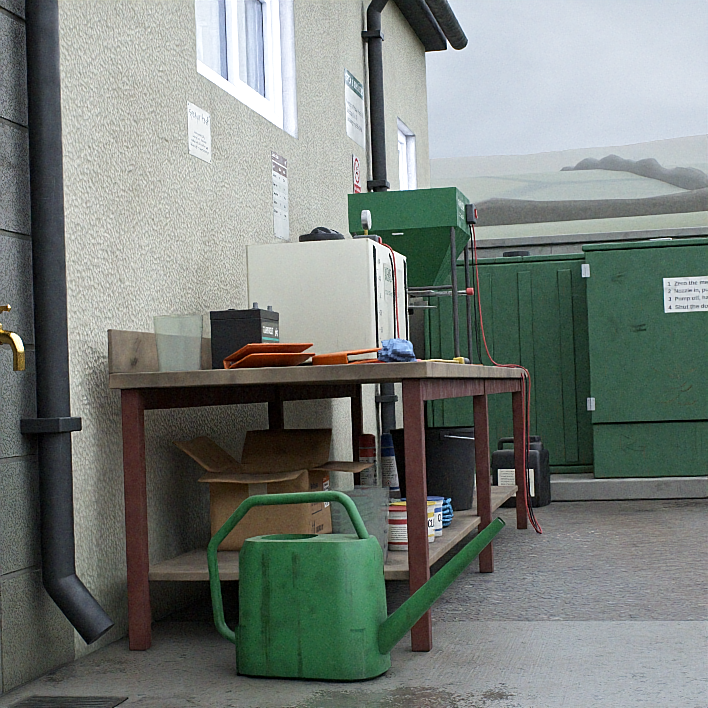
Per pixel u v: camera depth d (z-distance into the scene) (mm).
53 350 2809
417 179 7954
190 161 3934
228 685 2703
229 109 4332
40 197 2816
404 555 3284
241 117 4460
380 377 2984
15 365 2555
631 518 5656
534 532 5263
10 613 2716
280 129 4942
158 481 3573
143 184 3553
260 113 4900
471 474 4428
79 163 3151
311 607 2712
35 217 2821
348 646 2685
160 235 3664
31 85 2828
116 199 3365
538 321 7063
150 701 2585
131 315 3433
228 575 3098
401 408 7133
